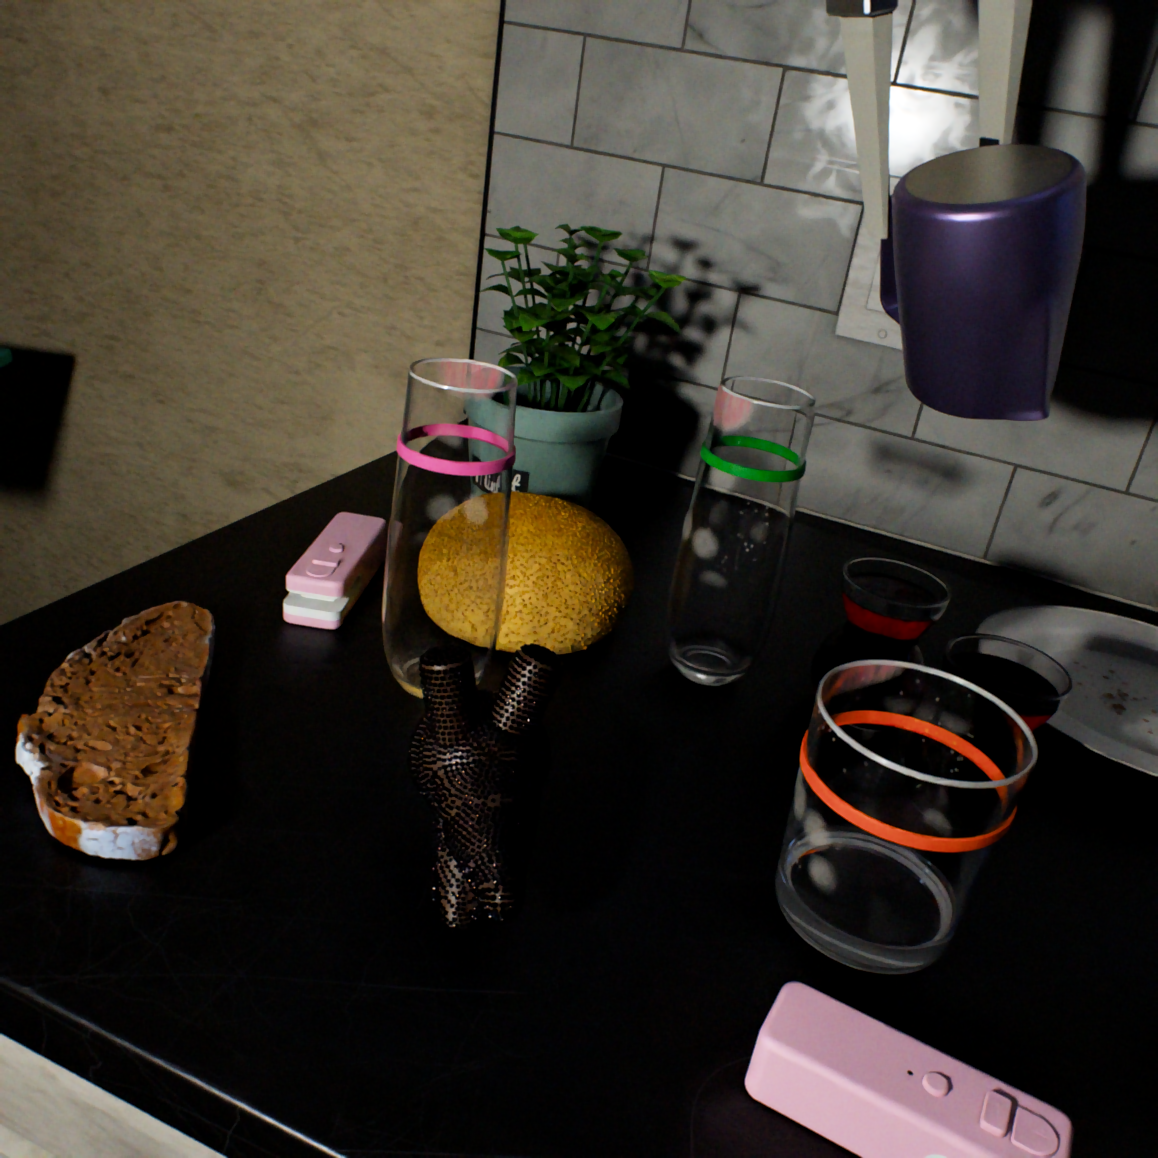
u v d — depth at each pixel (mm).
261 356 994
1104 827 507
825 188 743
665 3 738
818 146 735
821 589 708
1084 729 554
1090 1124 351
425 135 850
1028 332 471
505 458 465
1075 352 721
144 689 467
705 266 795
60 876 379
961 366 489
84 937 357
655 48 752
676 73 752
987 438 764
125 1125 402
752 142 750
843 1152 327
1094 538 761
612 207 806
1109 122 665
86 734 431
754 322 797
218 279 980
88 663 480
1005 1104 317
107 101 954
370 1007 349
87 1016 330
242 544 637
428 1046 339
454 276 887
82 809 389
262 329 982
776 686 581
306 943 369
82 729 434
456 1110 320
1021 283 454
